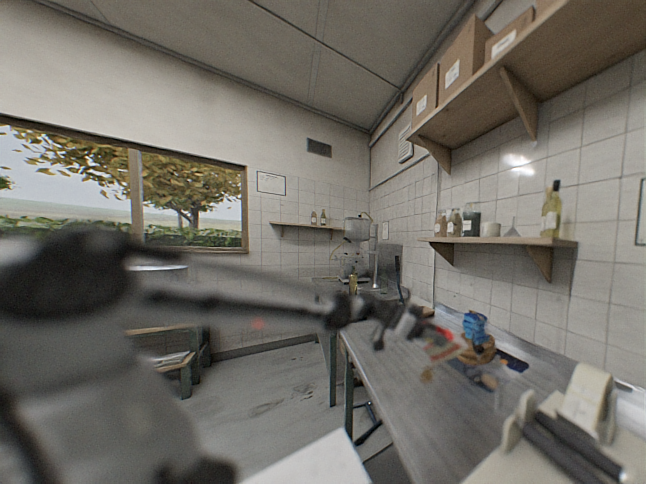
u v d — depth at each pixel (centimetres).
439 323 126.6
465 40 90.3
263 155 222.0
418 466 44.3
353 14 141.5
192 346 174.9
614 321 73.0
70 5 145.7
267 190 225.7
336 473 43.3
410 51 166.3
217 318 23.2
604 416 50.4
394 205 227.3
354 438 137.1
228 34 160.5
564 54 69.1
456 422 55.9
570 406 48.9
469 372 78.3
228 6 140.8
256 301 25.9
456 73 95.5
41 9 143.5
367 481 42.2
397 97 215.4
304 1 135.3
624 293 70.8
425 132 121.7
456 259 142.5
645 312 66.6
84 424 16.2
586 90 79.6
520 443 49.2
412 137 128.2
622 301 71.2
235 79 202.8
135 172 175.2
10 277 12.7
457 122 110.2
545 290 93.1
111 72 162.0
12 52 138.6
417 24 145.6
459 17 137.1
